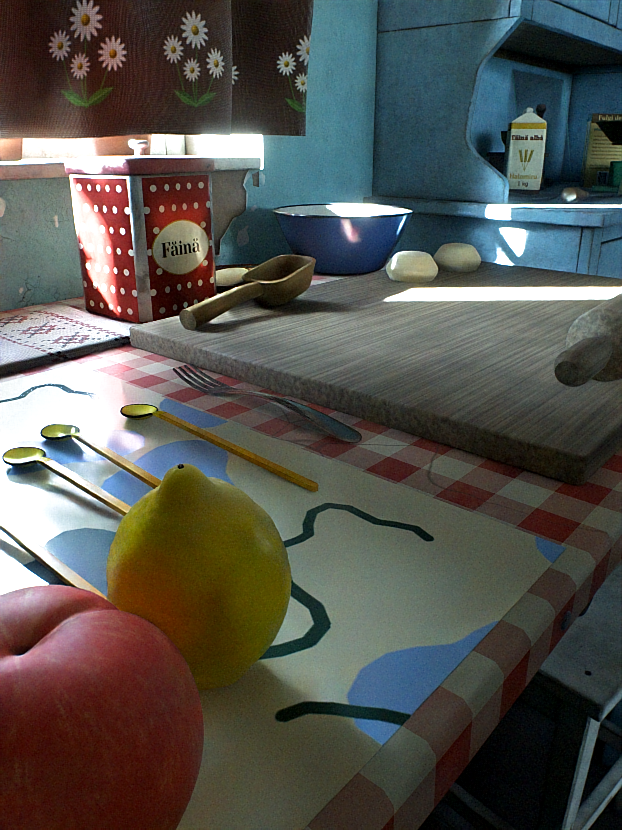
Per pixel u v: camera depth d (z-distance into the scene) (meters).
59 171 0.842
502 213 1.160
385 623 0.279
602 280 0.890
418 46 1.205
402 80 1.245
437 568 0.316
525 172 1.346
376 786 0.208
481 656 0.262
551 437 0.409
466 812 0.855
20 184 0.828
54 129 0.818
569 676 0.668
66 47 0.775
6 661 0.155
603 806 0.862
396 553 0.328
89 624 0.167
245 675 0.252
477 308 0.732
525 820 0.985
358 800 0.203
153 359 0.625
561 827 0.725
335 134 1.238
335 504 0.372
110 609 0.187
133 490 0.387
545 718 1.166
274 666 0.256
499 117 1.653
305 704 0.238
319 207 1.141
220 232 1.095
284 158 1.156
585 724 0.668
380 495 0.382
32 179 0.838
